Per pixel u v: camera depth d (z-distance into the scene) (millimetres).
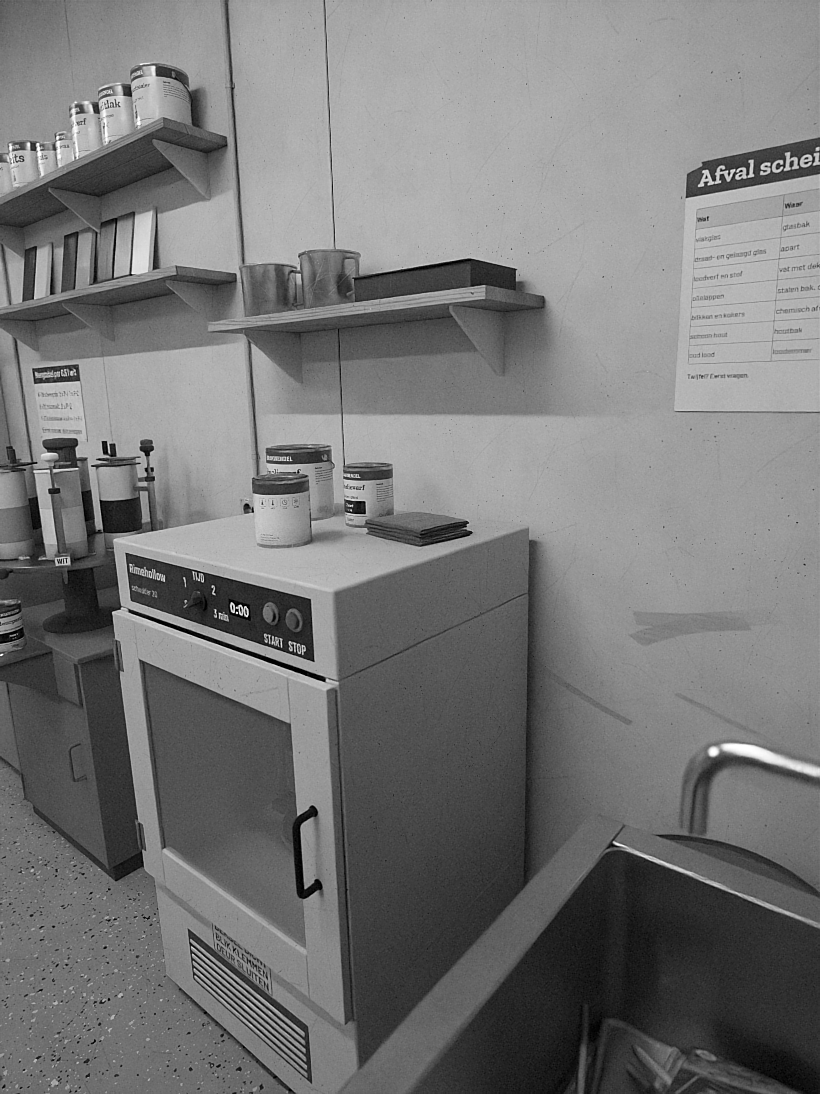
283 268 1676
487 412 1523
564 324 1372
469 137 1428
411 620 1185
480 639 1369
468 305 1317
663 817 1430
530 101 1331
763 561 1217
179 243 2112
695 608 1309
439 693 1279
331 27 1600
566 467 1426
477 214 1449
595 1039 837
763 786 1287
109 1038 1563
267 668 1134
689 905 777
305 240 1775
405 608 1168
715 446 1233
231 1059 1508
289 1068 1375
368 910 1189
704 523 1270
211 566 1221
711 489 1251
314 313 1499
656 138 1200
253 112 1810
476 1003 614
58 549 1868
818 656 1187
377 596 1108
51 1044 1550
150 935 1865
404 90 1506
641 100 1204
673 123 1179
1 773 2693
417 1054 567
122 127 1934
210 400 2156
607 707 1467
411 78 1490
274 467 1560
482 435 1542
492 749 1460
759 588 1229
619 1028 851
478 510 1586
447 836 1361
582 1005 797
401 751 1208
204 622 1268
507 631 1450
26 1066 1498
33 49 2450
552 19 1276
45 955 1802
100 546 2116
